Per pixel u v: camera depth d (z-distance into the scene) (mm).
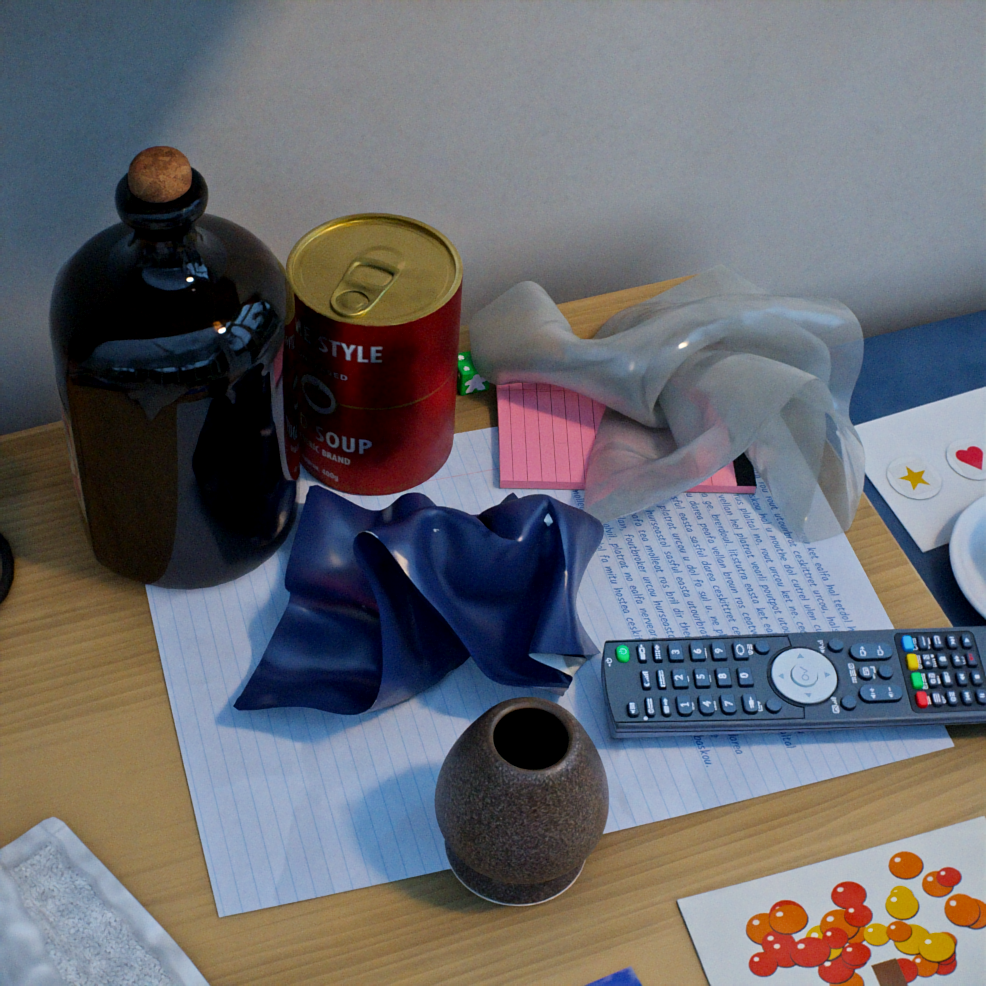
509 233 944
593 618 811
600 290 1004
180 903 702
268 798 738
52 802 730
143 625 794
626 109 908
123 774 741
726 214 996
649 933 706
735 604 821
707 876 725
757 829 741
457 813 678
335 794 741
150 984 672
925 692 767
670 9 867
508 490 860
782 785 756
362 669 778
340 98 834
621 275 1002
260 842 723
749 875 726
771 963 697
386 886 714
